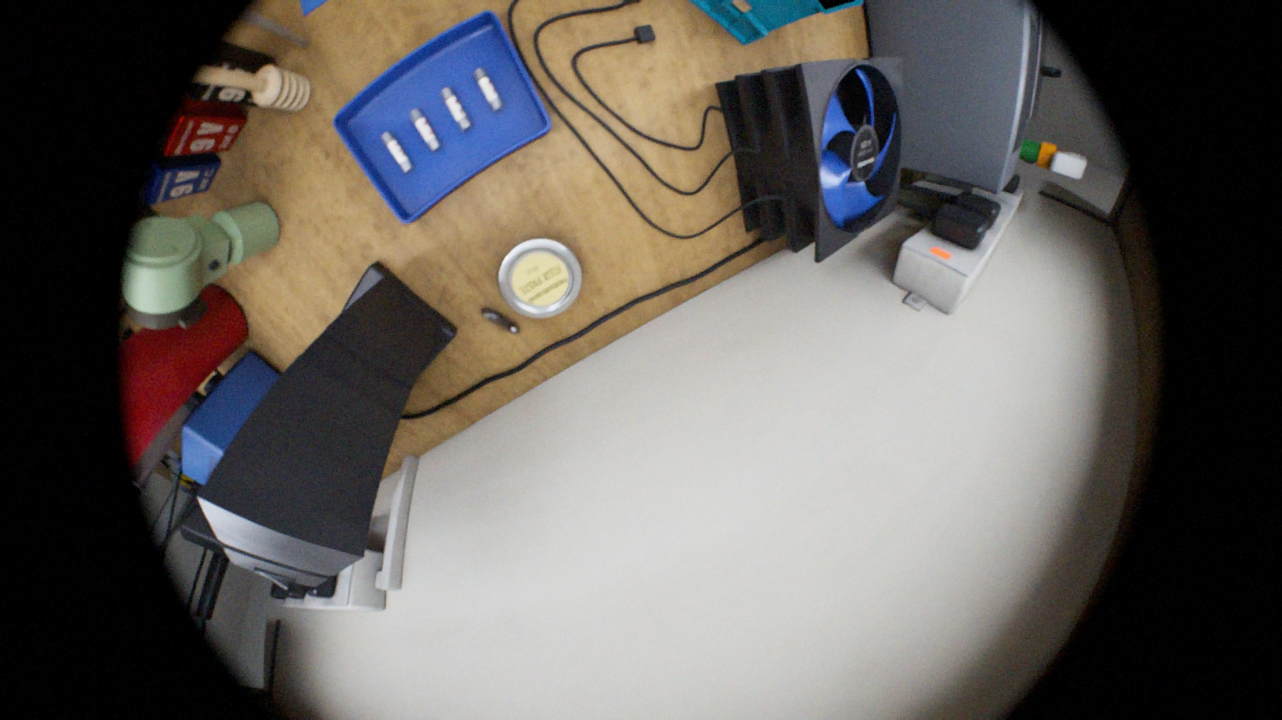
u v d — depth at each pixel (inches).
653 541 4.24
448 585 4.41
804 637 2.21
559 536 4.84
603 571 4.07
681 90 4.52
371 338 3.38
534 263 5.36
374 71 1.98
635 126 4.85
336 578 3.65
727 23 3.41
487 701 2.19
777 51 4.11
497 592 4.13
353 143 2.50
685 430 5.68
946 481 2.60
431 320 5.28
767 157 5.00
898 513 2.79
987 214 3.48
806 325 6.28
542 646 3.13
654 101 4.56
